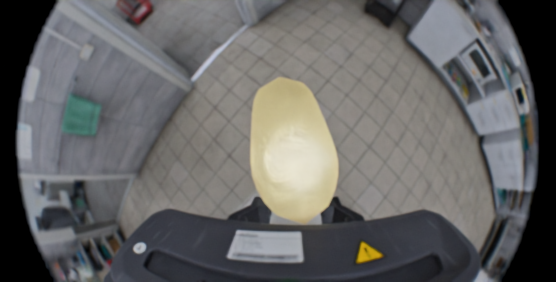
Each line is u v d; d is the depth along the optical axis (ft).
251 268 0.181
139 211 4.653
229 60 4.667
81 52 0.981
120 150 3.486
